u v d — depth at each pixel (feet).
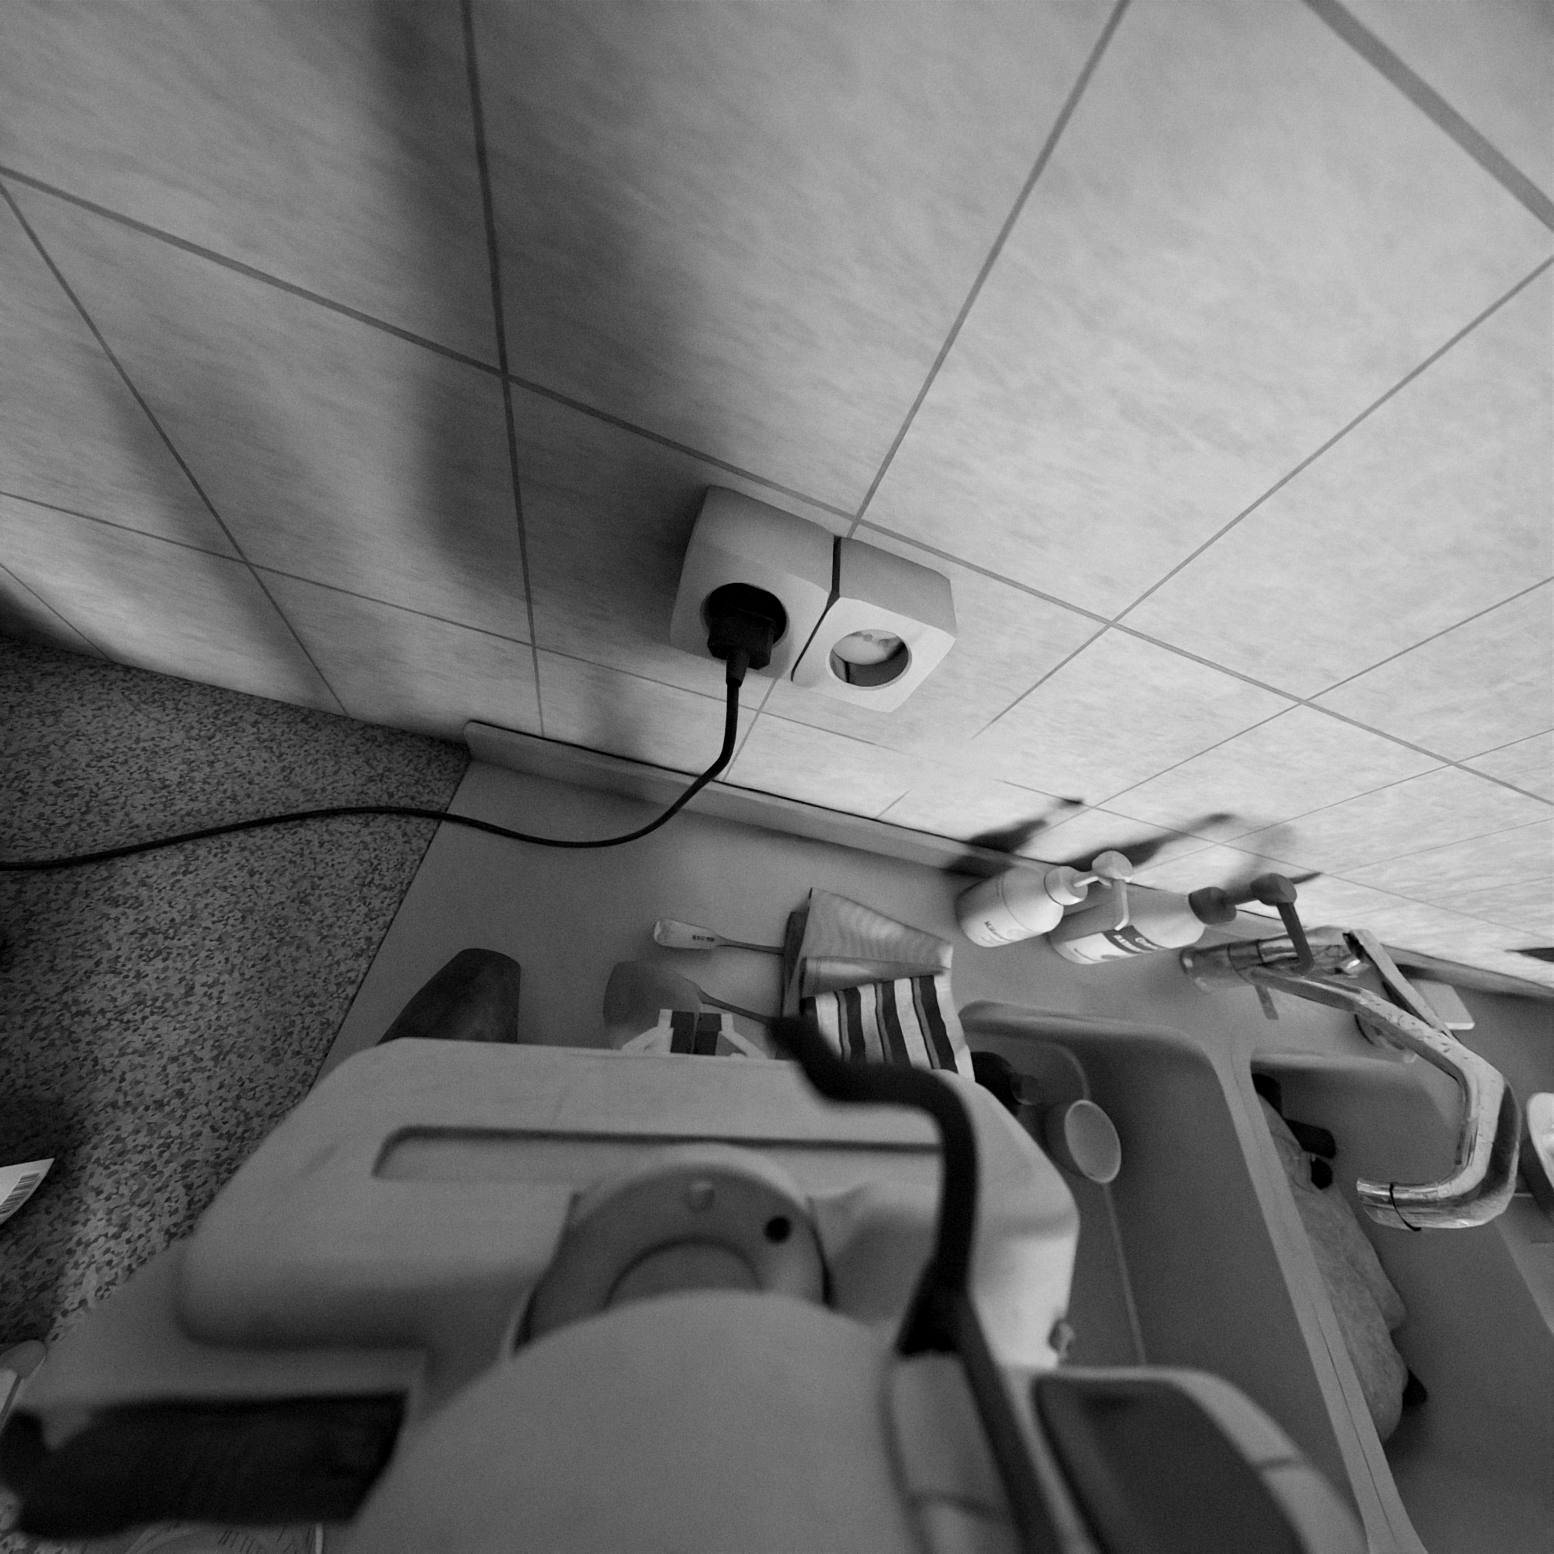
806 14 0.397
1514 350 0.530
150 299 0.588
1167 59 0.401
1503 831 1.325
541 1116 0.422
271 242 0.537
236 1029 0.970
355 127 0.465
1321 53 0.394
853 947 1.403
